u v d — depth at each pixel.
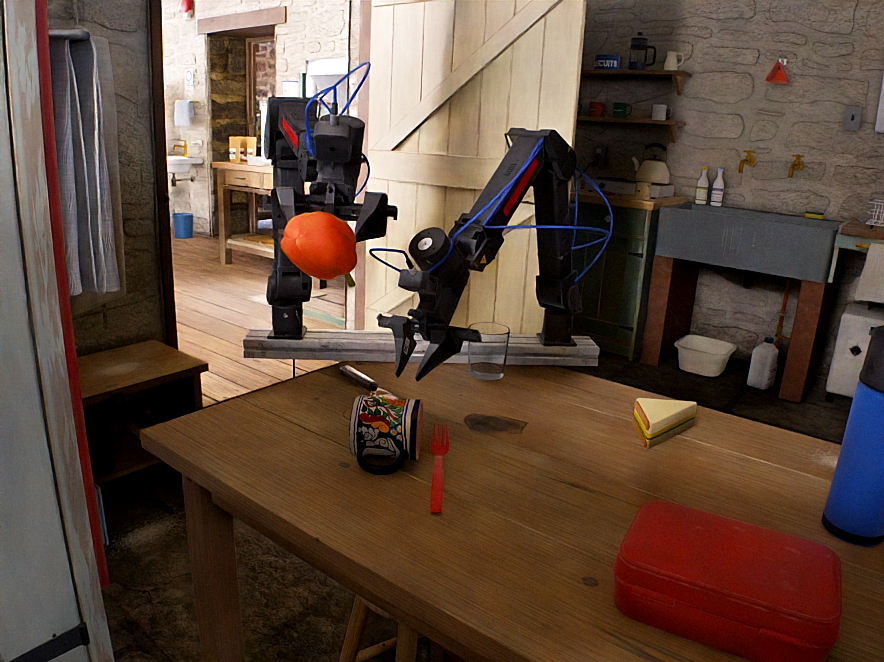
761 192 3.596
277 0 5.654
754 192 3.619
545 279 1.280
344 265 0.743
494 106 2.566
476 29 2.543
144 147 2.178
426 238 0.988
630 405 1.152
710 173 3.748
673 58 3.628
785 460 0.967
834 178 3.353
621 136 4.039
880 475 0.722
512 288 2.689
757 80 3.491
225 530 1.020
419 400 0.917
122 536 1.908
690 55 3.676
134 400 2.363
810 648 0.536
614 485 0.881
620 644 0.595
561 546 0.742
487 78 2.559
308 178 0.944
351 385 1.182
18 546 1.036
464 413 1.089
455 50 2.623
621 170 4.086
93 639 1.182
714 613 0.632
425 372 0.964
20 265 0.956
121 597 1.655
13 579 1.038
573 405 1.142
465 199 2.743
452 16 2.597
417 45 2.731
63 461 1.074
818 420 2.997
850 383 3.127
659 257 3.493
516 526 0.778
